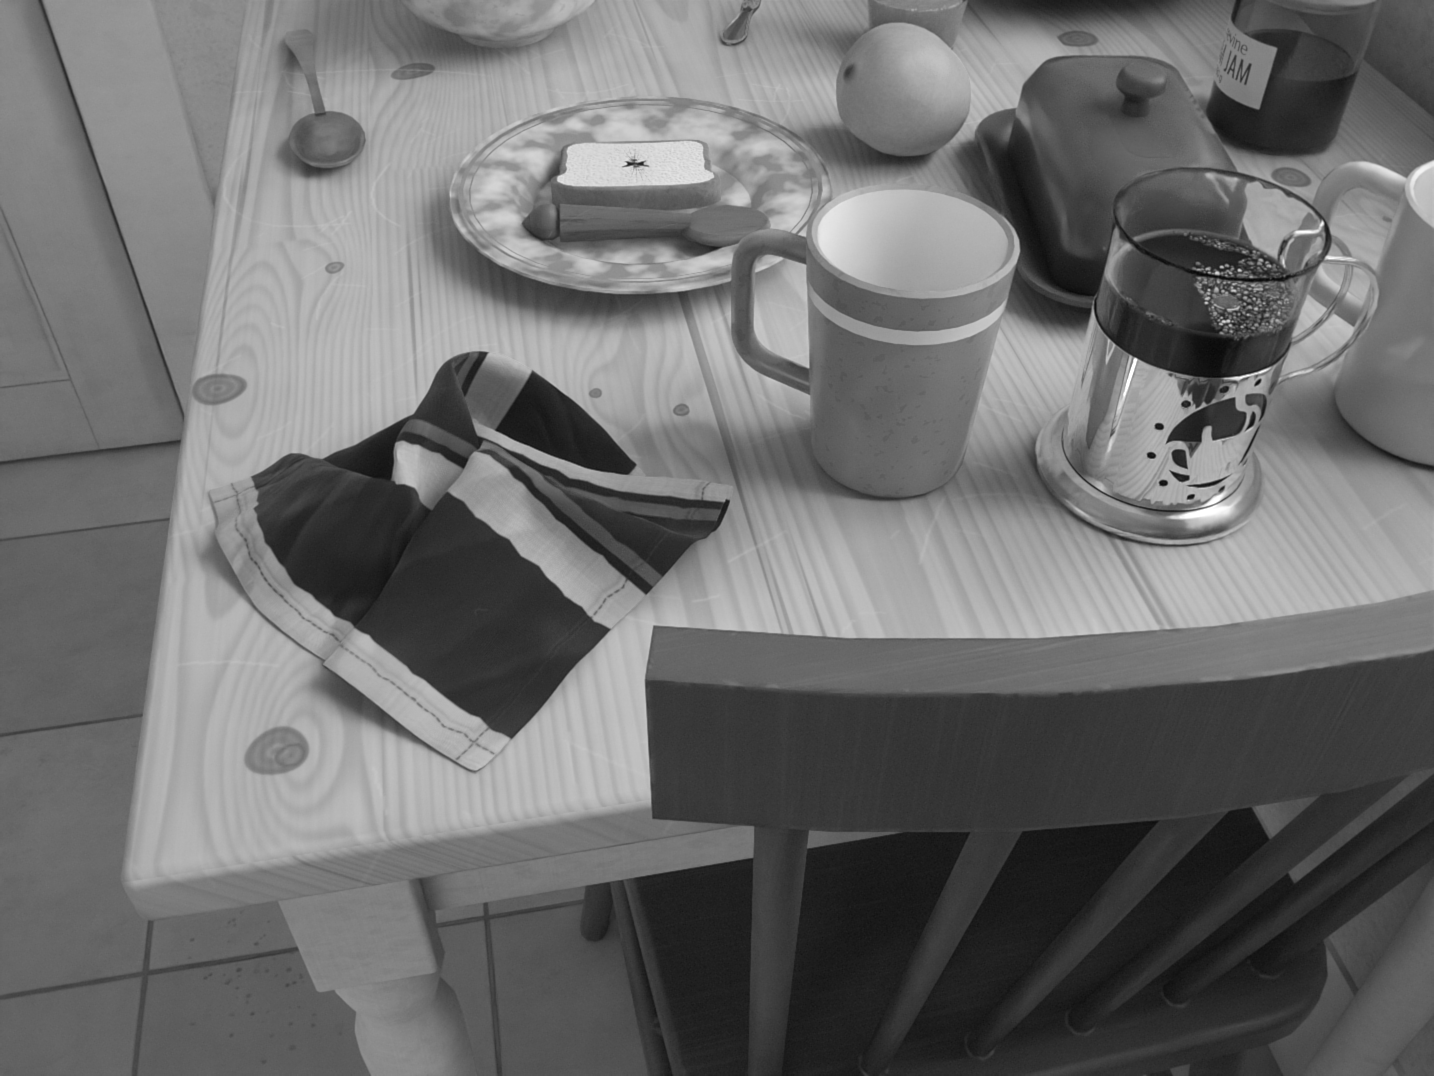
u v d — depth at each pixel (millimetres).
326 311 617
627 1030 1143
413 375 583
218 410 565
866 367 480
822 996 686
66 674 1419
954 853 747
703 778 357
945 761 347
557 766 436
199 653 469
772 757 348
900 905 723
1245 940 605
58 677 1416
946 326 463
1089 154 607
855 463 517
